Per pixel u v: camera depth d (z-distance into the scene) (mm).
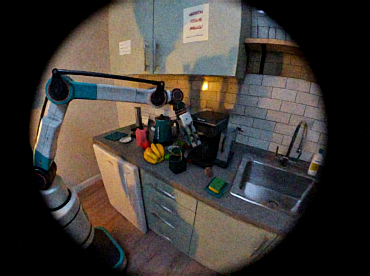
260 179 898
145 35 828
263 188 890
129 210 1172
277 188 842
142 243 1135
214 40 618
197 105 1147
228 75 640
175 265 971
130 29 880
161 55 814
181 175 748
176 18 678
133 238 1172
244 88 900
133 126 1376
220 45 611
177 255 1053
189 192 661
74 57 1243
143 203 1076
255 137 962
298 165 833
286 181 799
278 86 778
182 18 661
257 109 896
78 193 1608
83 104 1475
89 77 1448
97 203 1506
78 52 1259
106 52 1523
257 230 532
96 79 1524
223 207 568
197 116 752
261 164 871
